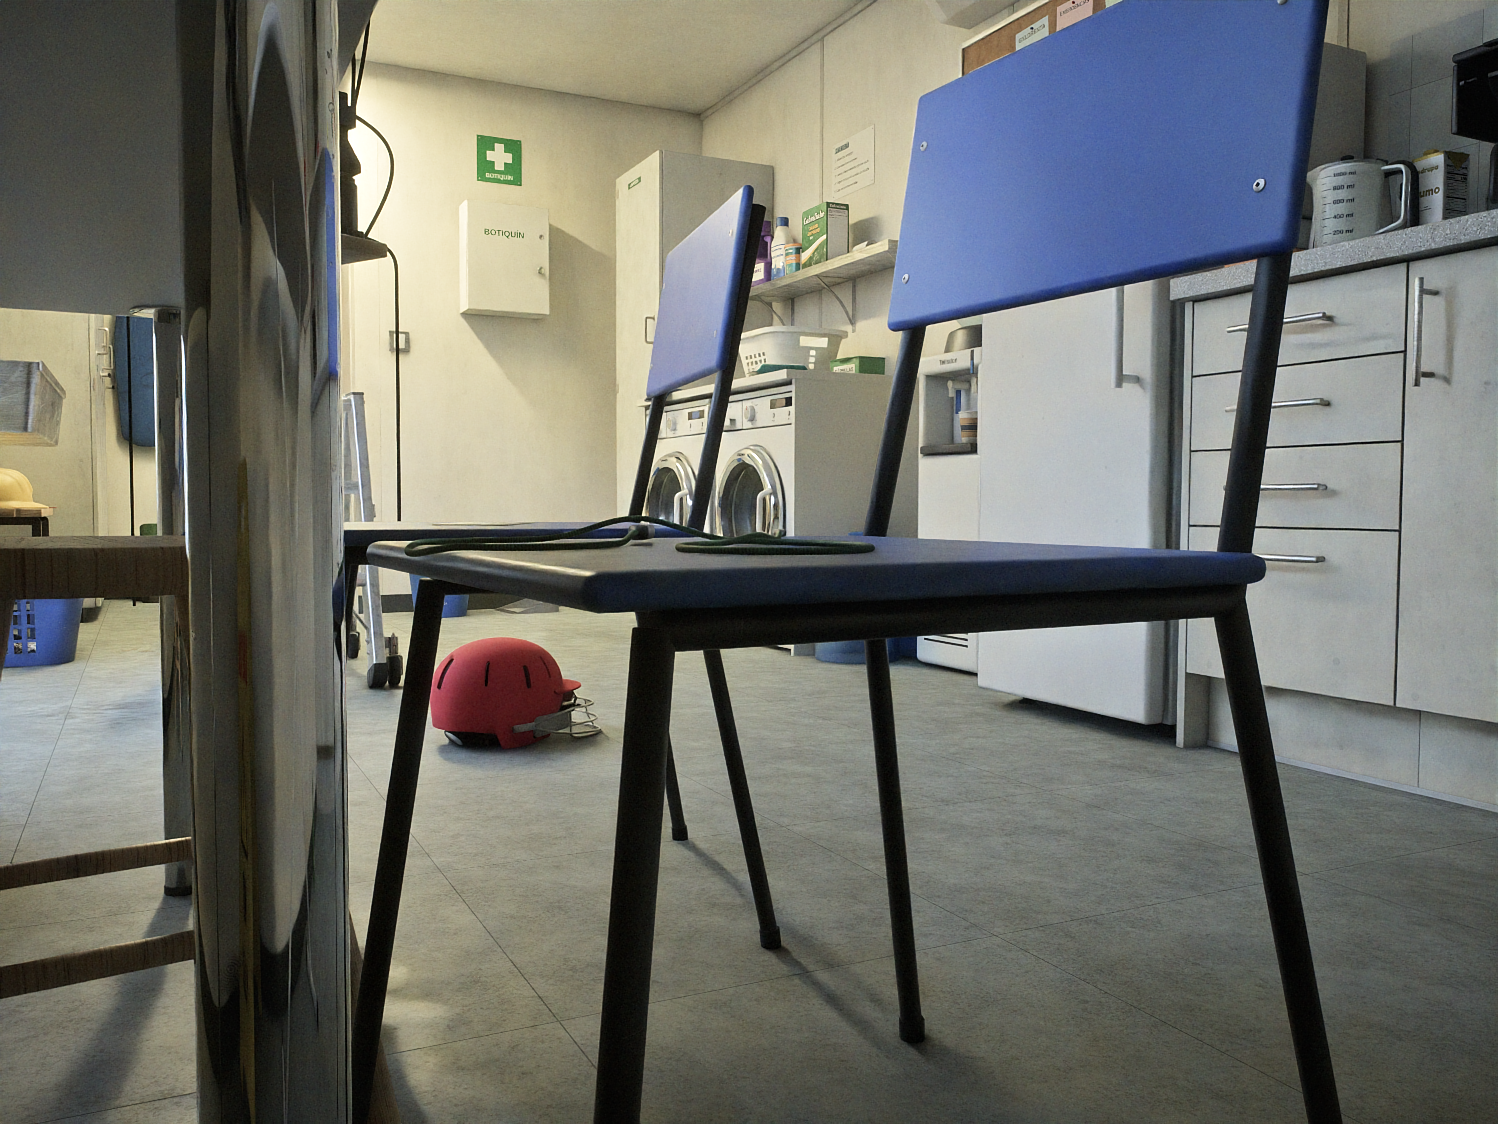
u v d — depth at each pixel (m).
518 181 5.339
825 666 3.516
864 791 1.993
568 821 1.800
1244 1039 1.074
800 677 3.293
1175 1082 0.994
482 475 5.329
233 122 0.300
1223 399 2.253
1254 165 0.693
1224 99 0.718
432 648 0.804
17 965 0.744
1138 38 0.787
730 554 0.613
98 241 1.052
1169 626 2.408
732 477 4.100
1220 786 2.037
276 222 0.305
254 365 0.304
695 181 4.923
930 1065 1.022
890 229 4.299
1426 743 1.975
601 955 1.268
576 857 1.618
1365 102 2.623
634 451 5.150
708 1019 1.112
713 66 5.085
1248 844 1.690
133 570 0.753
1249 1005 1.147
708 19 4.591
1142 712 2.392
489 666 2.305
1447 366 1.864
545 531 1.225
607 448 5.583
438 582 0.799
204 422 0.306
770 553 0.606
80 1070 1.009
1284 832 0.677
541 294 5.257
